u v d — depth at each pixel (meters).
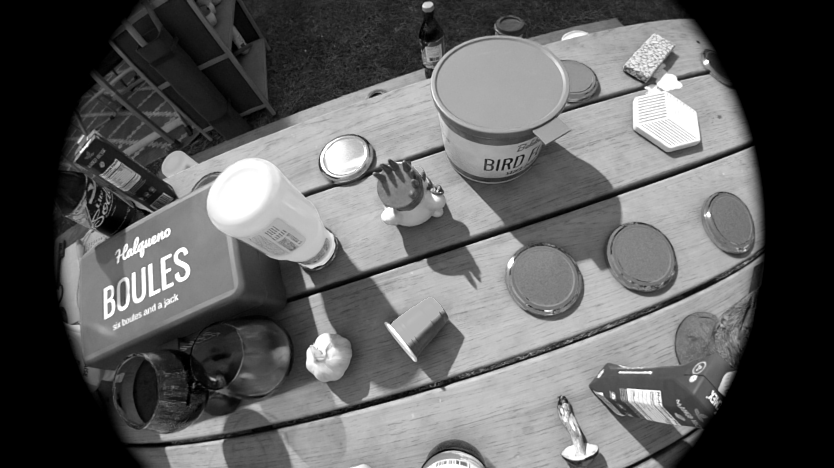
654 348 0.302
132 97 1.922
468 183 0.410
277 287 0.373
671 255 0.324
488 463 0.291
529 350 0.325
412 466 0.301
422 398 0.324
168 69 1.047
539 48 0.330
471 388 0.321
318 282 0.392
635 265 0.328
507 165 0.358
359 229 0.410
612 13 1.481
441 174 0.421
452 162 0.408
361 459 0.310
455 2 1.683
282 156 0.480
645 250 0.332
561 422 0.294
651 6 1.473
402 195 0.333
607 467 0.269
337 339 0.333
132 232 0.358
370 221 0.412
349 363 0.332
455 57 0.344
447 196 0.408
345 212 0.423
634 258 0.331
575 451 0.268
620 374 0.253
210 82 1.241
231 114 1.367
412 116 0.467
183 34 1.055
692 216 0.345
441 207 0.367
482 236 0.388
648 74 0.414
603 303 0.329
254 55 1.626
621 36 0.468
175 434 0.345
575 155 0.400
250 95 1.408
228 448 0.332
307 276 0.397
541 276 0.342
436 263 0.376
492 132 0.296
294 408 0.340
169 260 0.331
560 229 0.367
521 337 0.331
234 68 1.261
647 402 0.207
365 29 1.703
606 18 1.477
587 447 0.271
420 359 0.339
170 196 0.477
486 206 0.394
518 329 0.334
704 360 0.166
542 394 0.307
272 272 0.376
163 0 0.904
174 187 0.498
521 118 0.299
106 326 0.314
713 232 0.325
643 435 0.274
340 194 0.436
